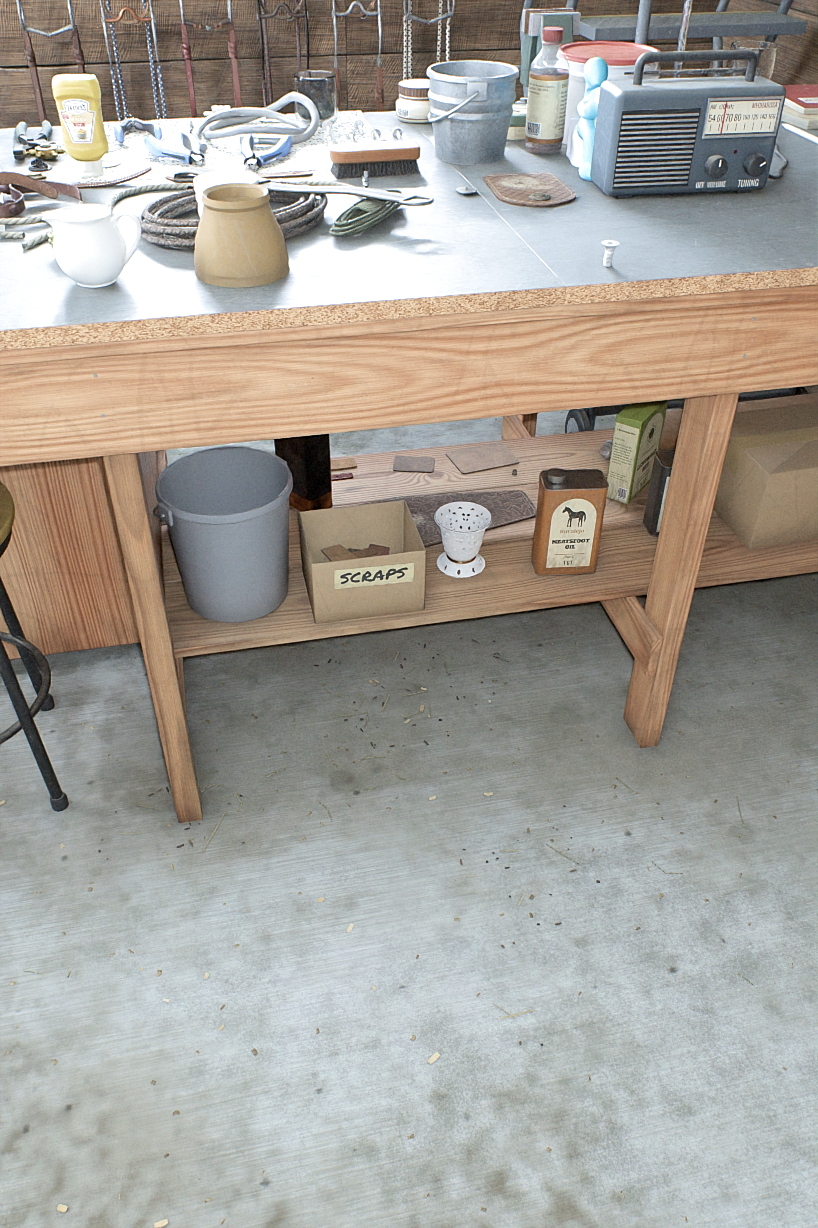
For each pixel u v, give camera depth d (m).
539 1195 1.324
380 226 1.472
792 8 2.856
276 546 1.717
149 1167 1.349
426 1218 1.302
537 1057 1.472
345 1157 1.361
